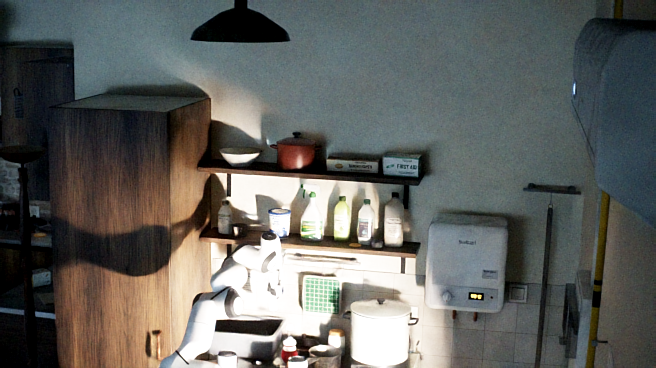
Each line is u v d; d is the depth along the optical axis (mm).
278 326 4771
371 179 4341
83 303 4352
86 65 4767
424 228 4577
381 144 4541
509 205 4473
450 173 4500
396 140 4522
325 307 4673
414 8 4386
